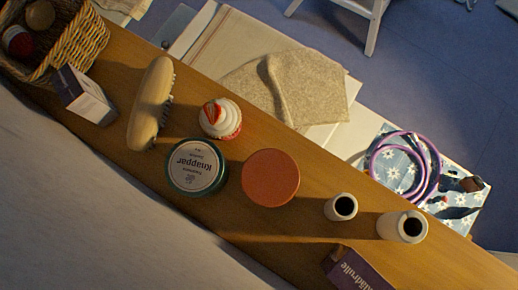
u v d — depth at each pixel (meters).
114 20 1.126
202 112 0.450
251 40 1.057
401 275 0.468
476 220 1.866
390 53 2.019
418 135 1.104
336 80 1.028
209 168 0.441
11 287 0.100
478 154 1.923
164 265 0.231
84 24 0.441
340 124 1.123
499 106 1.969
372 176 1.027
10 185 0.173
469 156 1.921
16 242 0.128
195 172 0.440
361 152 1.108
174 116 0.504
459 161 1.917
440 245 0.474
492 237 1.850
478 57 2.018
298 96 1.024
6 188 0.166
